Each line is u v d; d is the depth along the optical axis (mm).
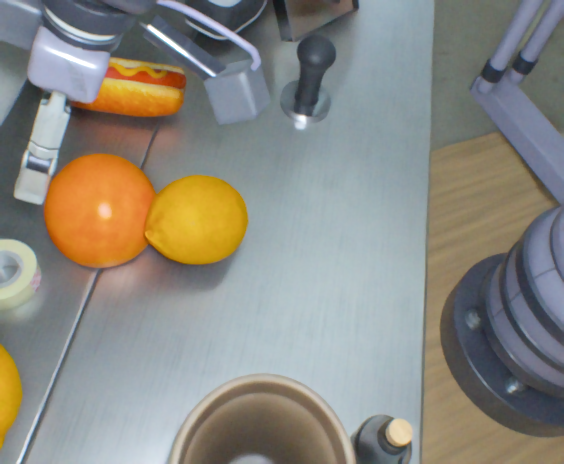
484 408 614
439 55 2181
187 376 454
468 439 603
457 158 824
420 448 447
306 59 564
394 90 669
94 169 468
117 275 494
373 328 498
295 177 579
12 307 464
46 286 480
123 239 472
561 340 501
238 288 502
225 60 659
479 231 757
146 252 510
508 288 558
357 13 740
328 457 361
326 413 353
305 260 527
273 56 674
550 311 501
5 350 403
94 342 459
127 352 458
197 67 269
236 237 477
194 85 631
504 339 571
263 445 415
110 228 462
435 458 588
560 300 493
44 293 476
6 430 387
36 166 307
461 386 629
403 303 516
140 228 481
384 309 510
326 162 595
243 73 264
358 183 585
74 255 476
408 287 525
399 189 588
